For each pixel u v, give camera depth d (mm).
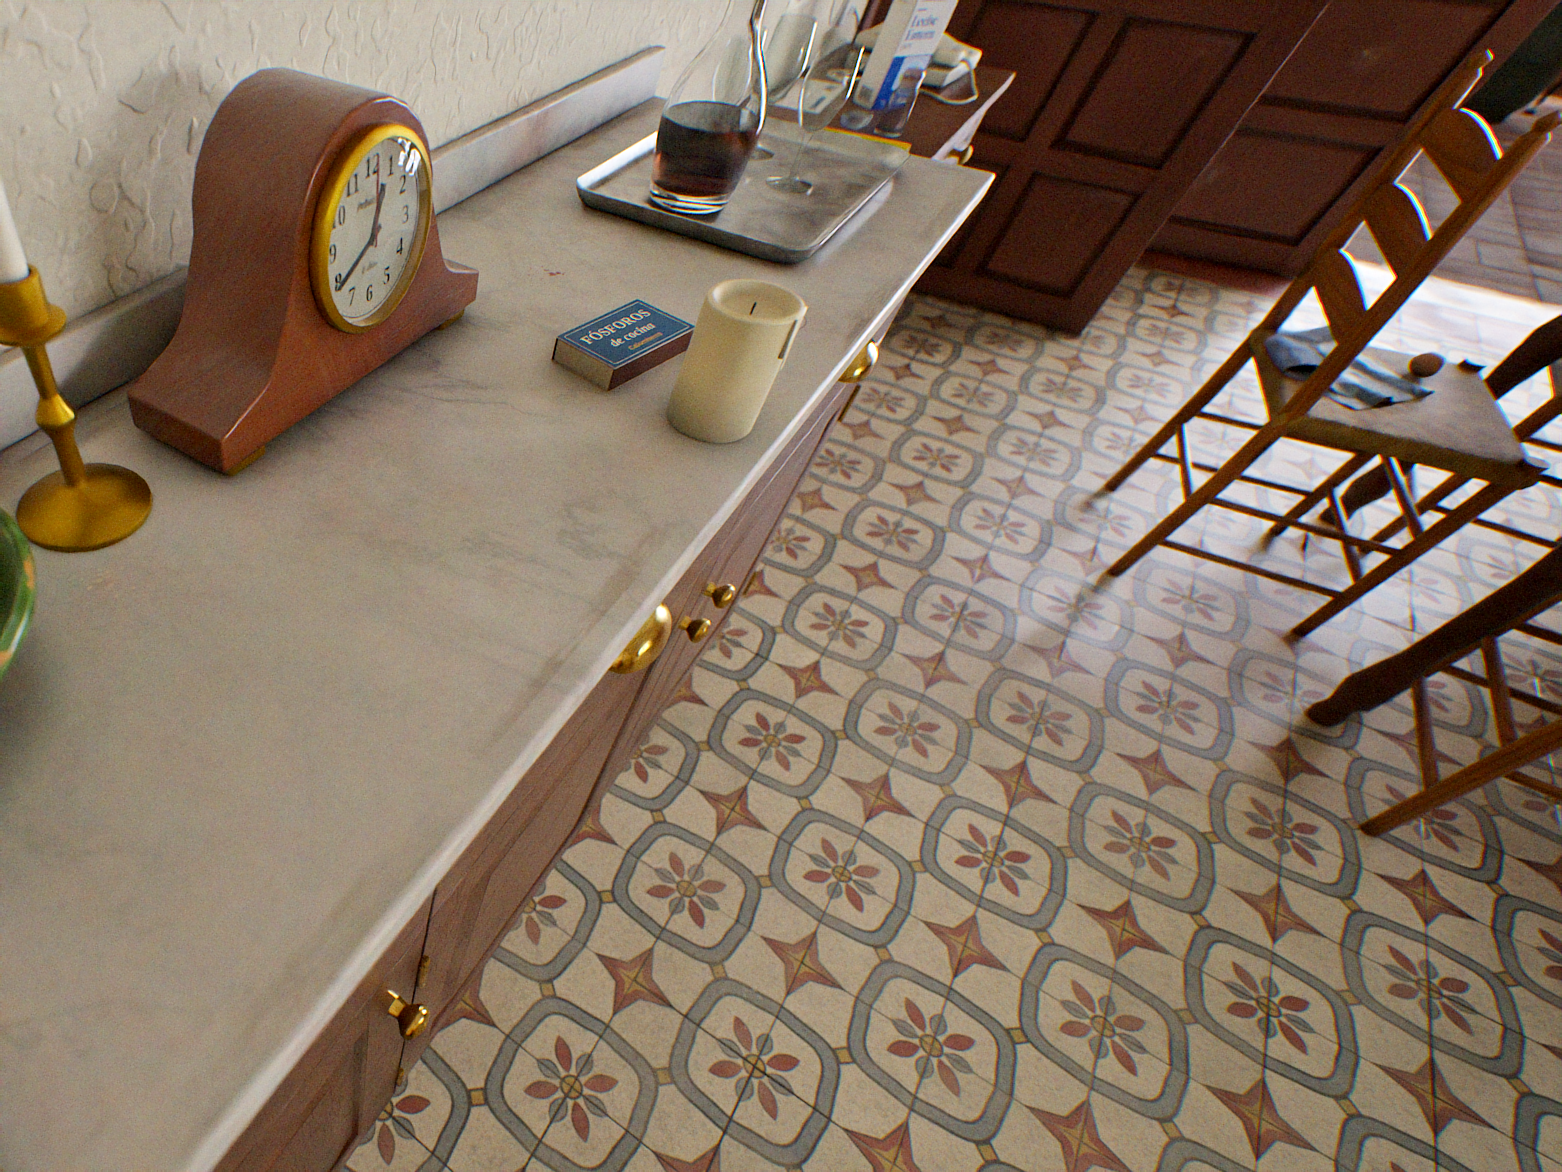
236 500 577
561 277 804
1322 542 1950
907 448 2180
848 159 1007
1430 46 2382
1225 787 1506
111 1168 315
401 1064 955
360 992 523
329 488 587
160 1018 351
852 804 1475
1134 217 2321
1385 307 1370
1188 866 1402
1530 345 1644
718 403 600
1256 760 1545
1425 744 1431
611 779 1309
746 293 590
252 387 568
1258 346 1706
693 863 1397
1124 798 1488
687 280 802
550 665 482
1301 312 2689
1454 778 1332
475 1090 1166
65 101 538
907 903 1354
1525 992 1270
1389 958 1303
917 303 2706
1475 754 1559
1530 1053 1212
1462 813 1475
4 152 524
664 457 615
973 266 2610
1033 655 1710
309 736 447
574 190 946
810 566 1879
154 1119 326
